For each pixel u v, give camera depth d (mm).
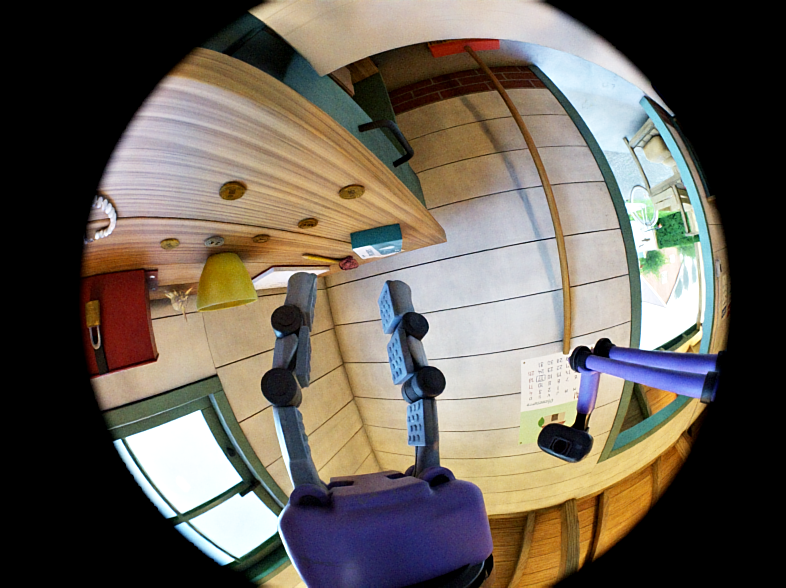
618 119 431
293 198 152
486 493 679
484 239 621
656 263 6602
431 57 443
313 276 86
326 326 823
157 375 184
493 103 518
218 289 178
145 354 91
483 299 641
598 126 643
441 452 748
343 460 685
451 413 715
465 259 650
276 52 53
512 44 271
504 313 620
